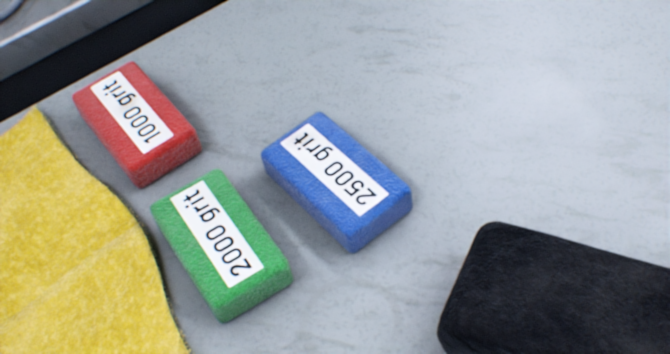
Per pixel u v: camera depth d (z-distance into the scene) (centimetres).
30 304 51.0
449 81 58.0
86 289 51.1
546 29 59.7
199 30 63.8
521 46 59.0
